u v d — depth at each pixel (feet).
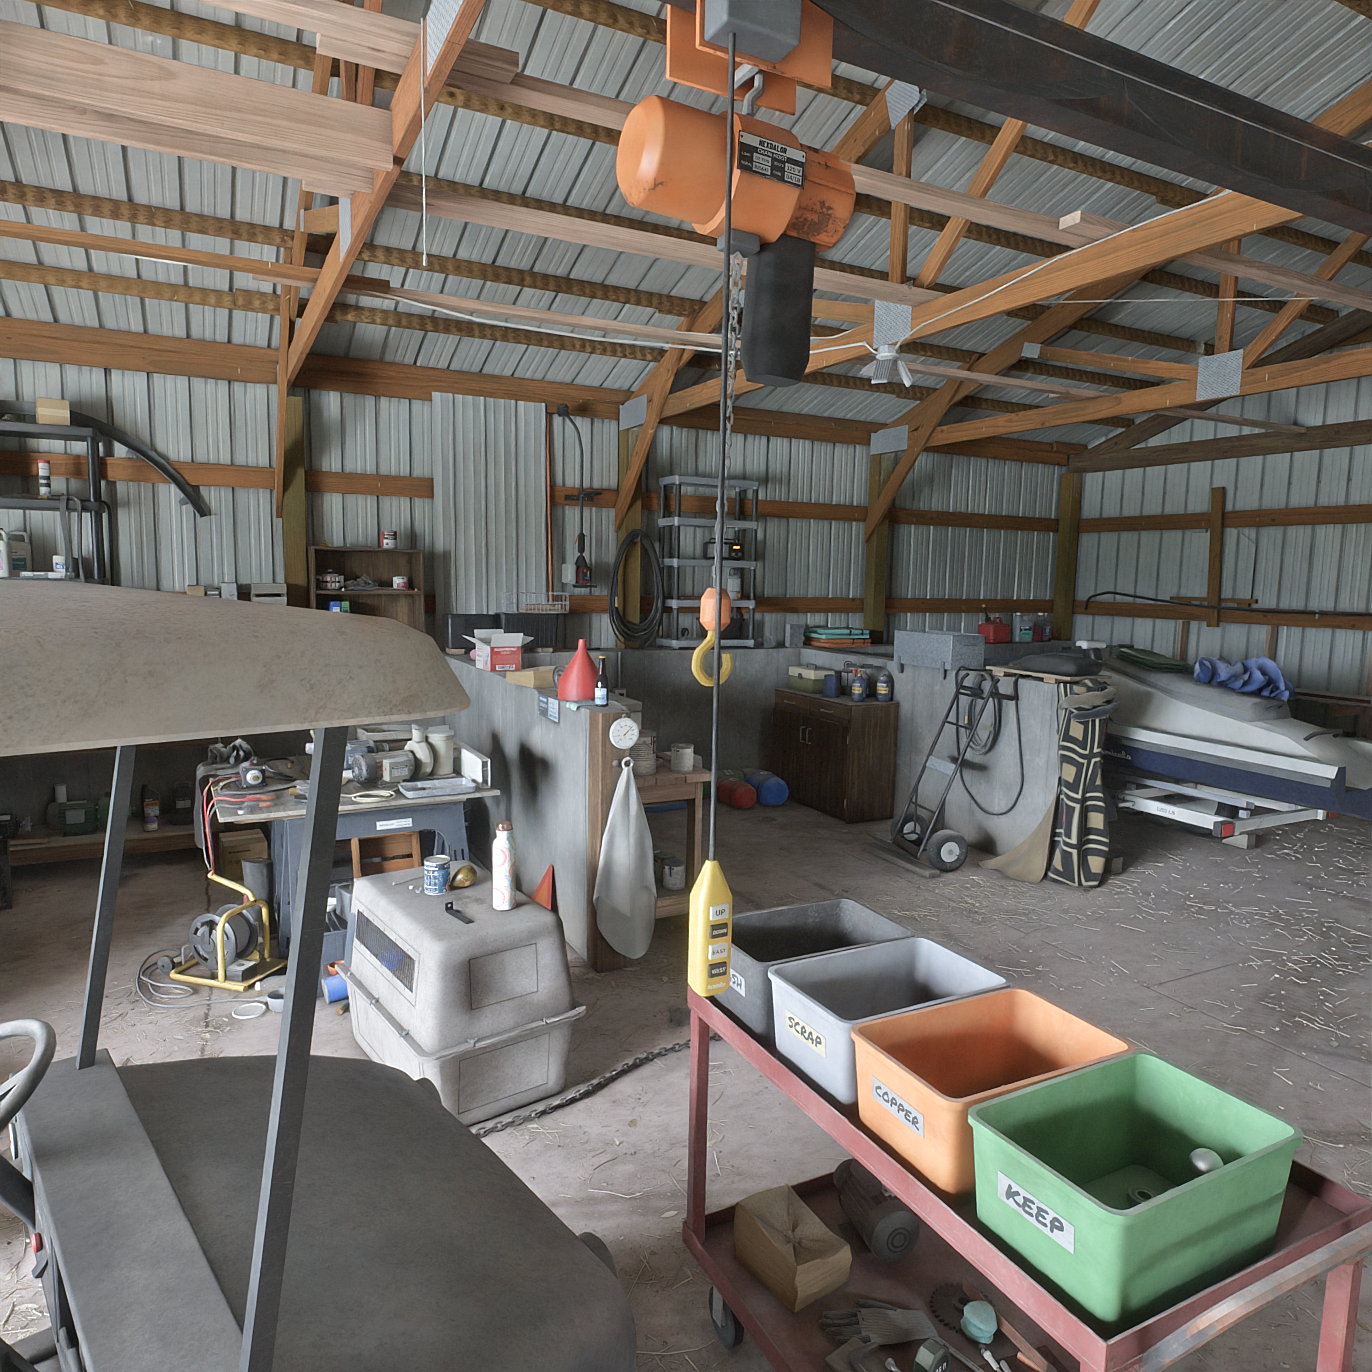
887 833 21.266
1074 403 21.207
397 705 2.932
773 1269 6.638
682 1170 9.089
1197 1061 11.354
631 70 14.066
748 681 25.308
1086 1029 5.466
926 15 5.725
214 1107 5.513
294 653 2.791
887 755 22.321
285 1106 3.229
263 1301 3.233
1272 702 18.068
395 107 8.058
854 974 6.451
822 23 5.209
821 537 27.425
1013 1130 4.676
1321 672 24.876
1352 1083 10.949
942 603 29.661
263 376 20.202
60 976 13.043
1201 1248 4.161
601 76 14.032
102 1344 3.688
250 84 7.686
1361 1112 10.346
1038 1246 4.204
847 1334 6.286
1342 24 14.848
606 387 23.342
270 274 13.199
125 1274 4.053
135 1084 5.639
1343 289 13.029
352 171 9.061
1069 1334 3.929
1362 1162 9.445
